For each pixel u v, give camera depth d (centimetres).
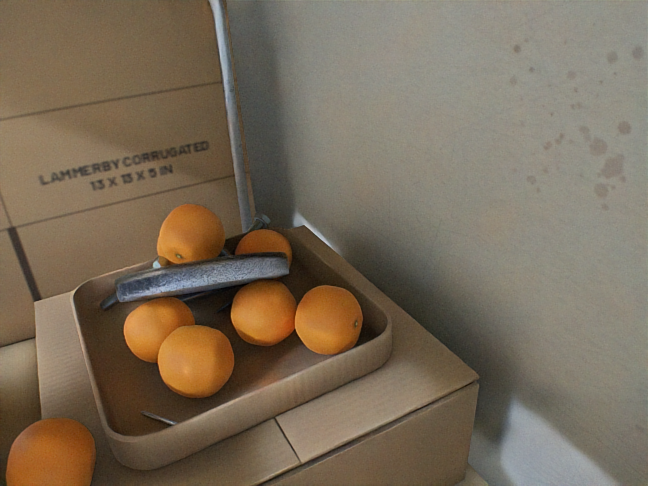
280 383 37.9
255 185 100.7
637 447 36.7
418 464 43.4
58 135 63.4
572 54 33.1
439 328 56.4
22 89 59.6
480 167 43.9
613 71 30.9
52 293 70.2
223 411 36.1
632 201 32.2
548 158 37.2
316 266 54.5
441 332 56.3
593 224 35.3
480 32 39.6
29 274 67.8
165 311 42.7
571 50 33.1
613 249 34.4
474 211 46.1
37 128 61.9
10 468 30.3
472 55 41.1
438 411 41.3
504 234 43.5
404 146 53.0
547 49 34.7
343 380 41.4
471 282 49.3
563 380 41.8
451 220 49.4
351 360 40.9
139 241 73.4
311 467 36.5
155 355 42.6
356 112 59.5
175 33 65.4
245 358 44.9
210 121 71.9
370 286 54.5
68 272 70.2
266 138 88.2
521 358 45.7
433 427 42.0
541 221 39.5
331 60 61.3
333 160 68.1
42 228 66.5
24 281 67.8
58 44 59.7
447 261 51.8
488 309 48.1
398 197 56.6
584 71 32.7
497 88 39.7
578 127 34.3
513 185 41.1
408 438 40.9
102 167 67.3
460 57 42.3
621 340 35.7
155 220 73.4
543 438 45.9
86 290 51.5
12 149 61.5
